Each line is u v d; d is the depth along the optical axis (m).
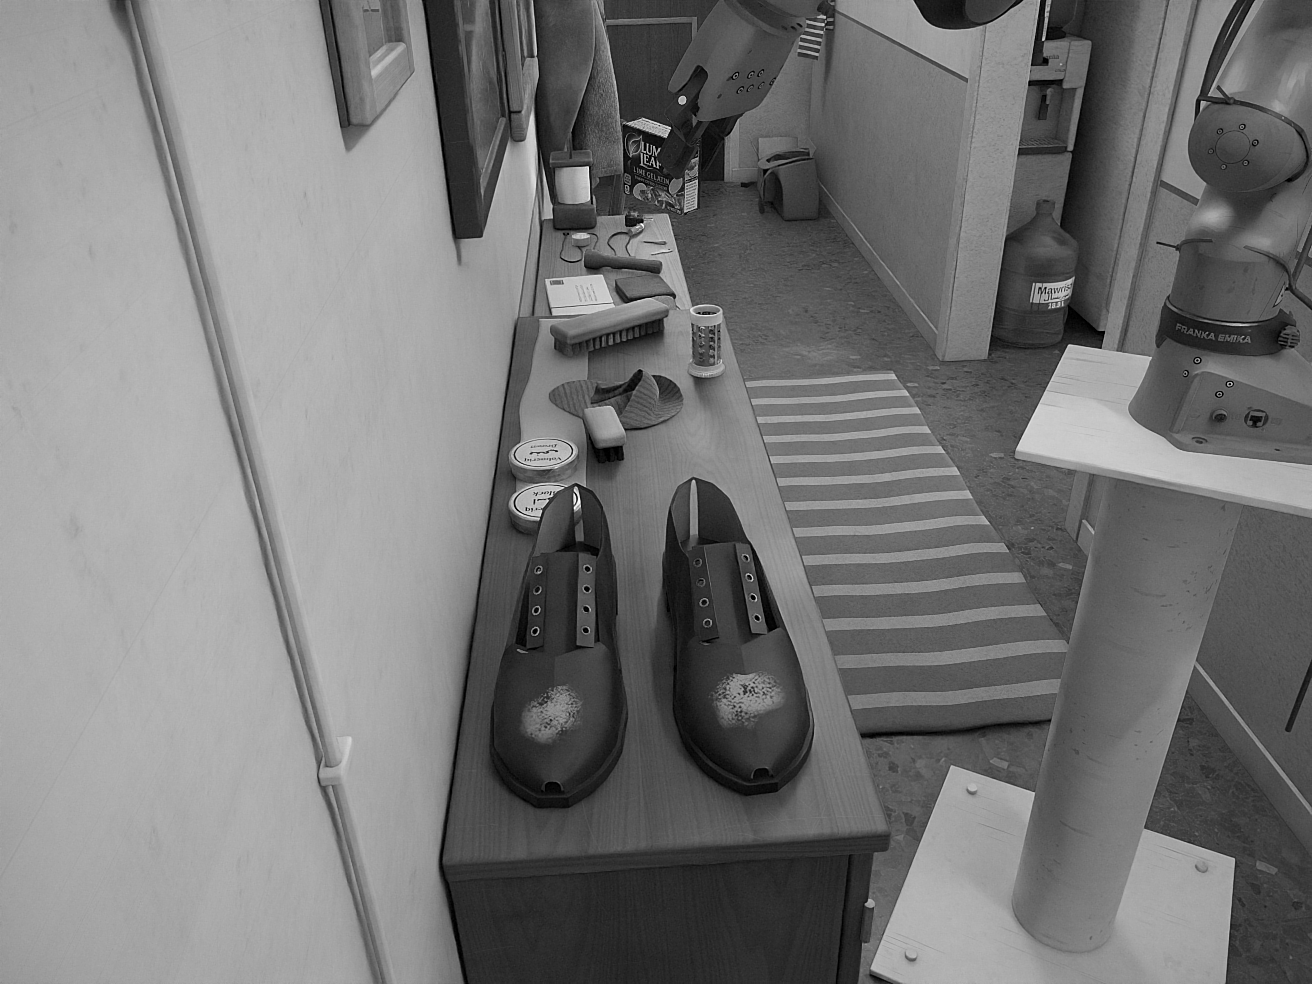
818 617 0.903
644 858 0.698
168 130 0.307
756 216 5.193
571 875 0.714
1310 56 0.962
